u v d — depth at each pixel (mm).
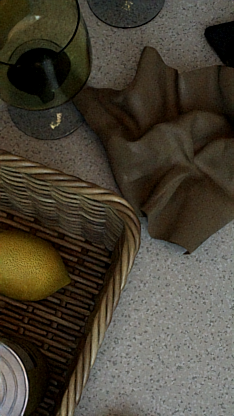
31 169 369
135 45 529
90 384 466
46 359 466
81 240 486
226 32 514
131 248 358
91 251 485
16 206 472
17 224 487
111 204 366
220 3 537
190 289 481
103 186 501
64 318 473
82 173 503
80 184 367
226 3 537
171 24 533
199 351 471
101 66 524
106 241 467
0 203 479
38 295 437
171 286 482
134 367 468
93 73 523
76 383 341
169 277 484
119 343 472
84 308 475
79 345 428
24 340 450
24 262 423
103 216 409
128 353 471
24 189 420
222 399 463
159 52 527
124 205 364
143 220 494
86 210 410
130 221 361
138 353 471
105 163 505
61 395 411
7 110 516
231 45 511
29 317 470
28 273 424
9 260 422
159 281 483
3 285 428
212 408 461
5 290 431
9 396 354
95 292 473
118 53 527
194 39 530
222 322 475
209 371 467
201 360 469
